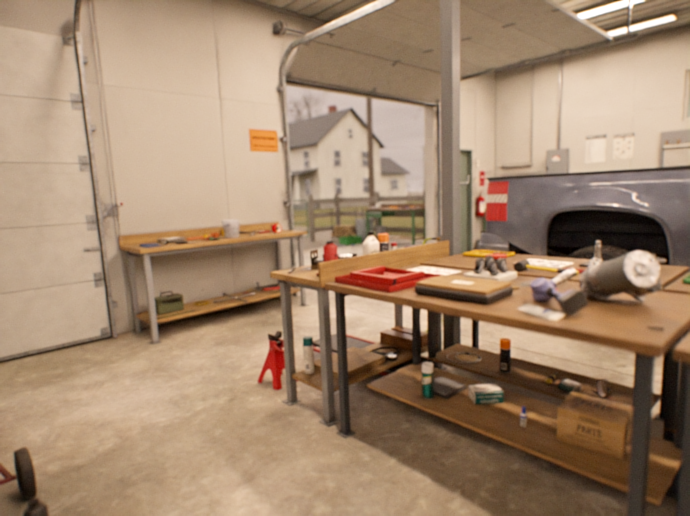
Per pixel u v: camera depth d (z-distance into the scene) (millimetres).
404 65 6348
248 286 5502
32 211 3909
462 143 8342
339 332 2391
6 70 3708
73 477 2199
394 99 6915
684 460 1303
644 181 3444
